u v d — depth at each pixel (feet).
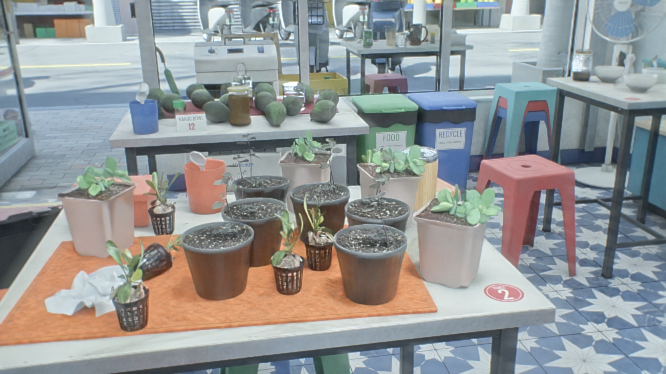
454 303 2.998
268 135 6.404
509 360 3.148
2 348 2.694
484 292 3.095
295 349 2.774
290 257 3.064
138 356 2.648
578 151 13.472
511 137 11.739
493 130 12.498
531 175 7.979
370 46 13.662
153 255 3.223
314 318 2.855
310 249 3.257
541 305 2.972
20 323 2.858
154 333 2.777
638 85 8.061
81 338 2.740
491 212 3.035
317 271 3.309
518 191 7.928
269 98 7.106
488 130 12.631
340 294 3.067
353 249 2.901
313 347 2.788
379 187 2.841
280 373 6.321
